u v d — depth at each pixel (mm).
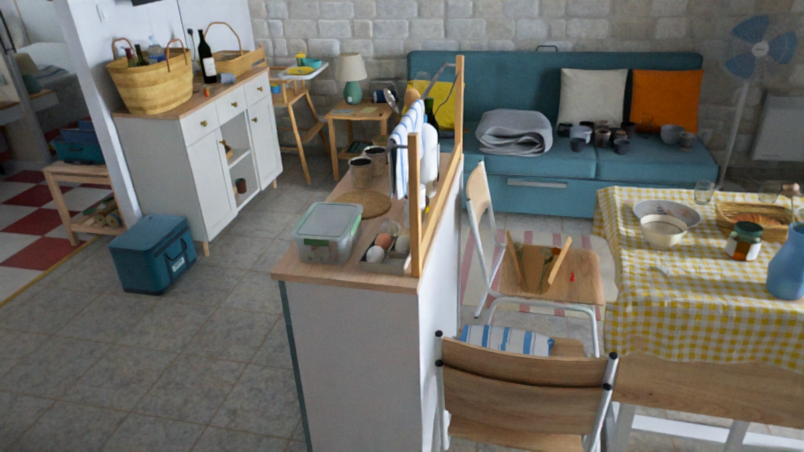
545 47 3688
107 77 2756
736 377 1496
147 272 2750
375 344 1369
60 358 2442
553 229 3268
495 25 3685
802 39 3341
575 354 1589
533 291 1994
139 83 2594
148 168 2900
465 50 3809
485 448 1942
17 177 4275
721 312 1410
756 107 3574
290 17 3992
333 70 4109
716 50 3460
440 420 1325
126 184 2942
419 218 1207
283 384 2248
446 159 1897
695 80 3305
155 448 1999
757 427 1984
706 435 1818
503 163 3227
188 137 2790
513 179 3260
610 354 1069
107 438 2048
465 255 3043
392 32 3862
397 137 1165
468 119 3809
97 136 2826
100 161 3088
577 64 3518
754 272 1535
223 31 3736
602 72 3420
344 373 1445
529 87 3637
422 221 1470
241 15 3946
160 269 2785
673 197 1945
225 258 3120
